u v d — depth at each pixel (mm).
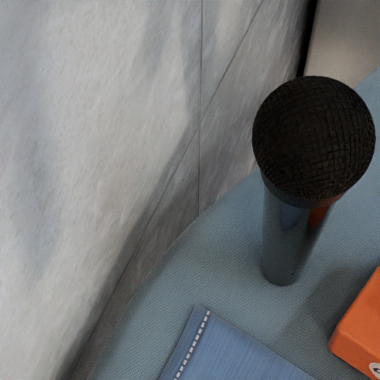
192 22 446
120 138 402
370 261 468
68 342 446
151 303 457
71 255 396
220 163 687
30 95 284
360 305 420
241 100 672
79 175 365
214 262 468
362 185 491
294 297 459
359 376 438
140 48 379
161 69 424
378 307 419
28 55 271
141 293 463
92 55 326
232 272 466
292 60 870
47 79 293
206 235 476
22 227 322
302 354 444
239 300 458
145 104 420
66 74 308
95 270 446
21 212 316
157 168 493
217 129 622
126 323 454
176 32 424
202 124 566
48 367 427
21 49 264
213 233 477
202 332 446
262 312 455
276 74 799
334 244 473
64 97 314
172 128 491
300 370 436
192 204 638
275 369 437
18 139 288
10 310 342
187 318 453
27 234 330
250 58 642
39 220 338
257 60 674
